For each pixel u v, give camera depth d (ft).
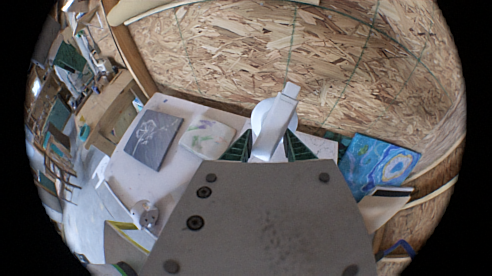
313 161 0.243
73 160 3.478
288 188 0.193
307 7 0.771
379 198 1.574
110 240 0.682
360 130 1.494
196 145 1.589
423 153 0.980
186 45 1.475
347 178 1.802
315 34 0.921
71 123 5.388
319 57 1.067
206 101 2.309
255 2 0.881
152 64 2.003
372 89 1.010
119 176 1.342
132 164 1.479
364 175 1.662
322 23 0.821
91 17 1.157
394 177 1.410
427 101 0.569
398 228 1.119
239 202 0.178
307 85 1.360
